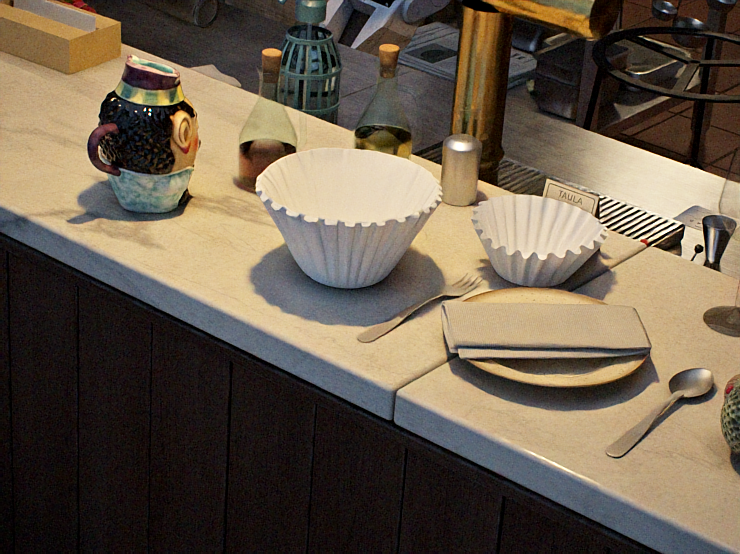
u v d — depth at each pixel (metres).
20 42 2.566
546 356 1.874
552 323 1.926
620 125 4.709
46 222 2.122
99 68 2.561
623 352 1.888
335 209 2.097
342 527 2.441
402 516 2.361
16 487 2.899
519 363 1.891
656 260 2.143
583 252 2.032
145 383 2.613
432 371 1.880
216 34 3.095
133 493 2.710
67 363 2.714
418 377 1.875
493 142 2.360
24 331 2.757
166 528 2.684
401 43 3.597
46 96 2.457
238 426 2.513
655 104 4.823
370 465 2.370
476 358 1.862
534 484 1.761
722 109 5.383
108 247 2.076
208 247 2.093
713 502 1.700
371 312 1.982
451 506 2.299
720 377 1.909
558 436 1.784
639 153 2.764
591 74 4.530
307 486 2.461
